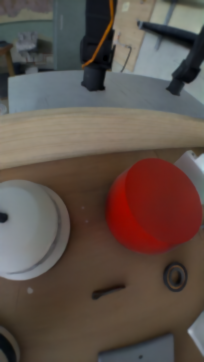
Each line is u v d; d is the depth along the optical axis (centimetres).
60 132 13.1
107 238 13.5
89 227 13.7
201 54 27.6
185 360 7.4
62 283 10.6
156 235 9.2
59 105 24.0
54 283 10.4
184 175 13.0
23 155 14.0
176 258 13.6
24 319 8.2
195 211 11.0
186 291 11.8
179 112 35.3
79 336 8.4
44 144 13.8
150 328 9.5
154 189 11.1
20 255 7.5
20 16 130.5
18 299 8.9
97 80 27.5
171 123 16.9
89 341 8.2
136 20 69.0
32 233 8.2
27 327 7.8
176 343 8.6
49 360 6.6
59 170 16.4
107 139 16.4
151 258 13.2
